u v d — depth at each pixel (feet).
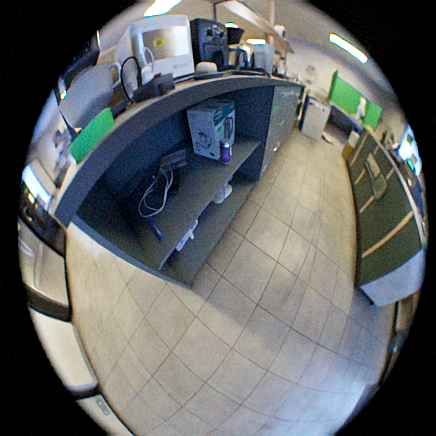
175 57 0.700
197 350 2.162
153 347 2.117
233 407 1.418
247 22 3.844
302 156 4.977
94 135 0.312
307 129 5.973
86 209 0.520
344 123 8.212
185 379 1.802
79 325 1.804
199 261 2.692
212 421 1.179
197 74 0.770
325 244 3.039
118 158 1.656
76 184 0.275
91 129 0.278
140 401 1.195
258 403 1.415
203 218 3.161
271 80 1.266
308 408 0.922
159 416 1.053
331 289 2.447
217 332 2.349
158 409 1.196
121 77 0.423
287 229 3.340
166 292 2.756
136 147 1.900
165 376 1.785
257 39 8.778
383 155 1.343
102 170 0.393
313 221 3.405
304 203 3.720
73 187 0.263
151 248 1.551
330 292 2.418
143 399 1.267
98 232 0.559
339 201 3.745
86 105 0.308
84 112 0.335
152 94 0.560
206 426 1.070
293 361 1.835
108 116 0.356
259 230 3.374
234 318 2.473
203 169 2.169
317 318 2.201
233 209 3.235
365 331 1.432
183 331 2.356
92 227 0.504
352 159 4.224
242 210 3.679
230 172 2.094
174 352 2.112
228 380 1.809
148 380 1.643
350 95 4.168
